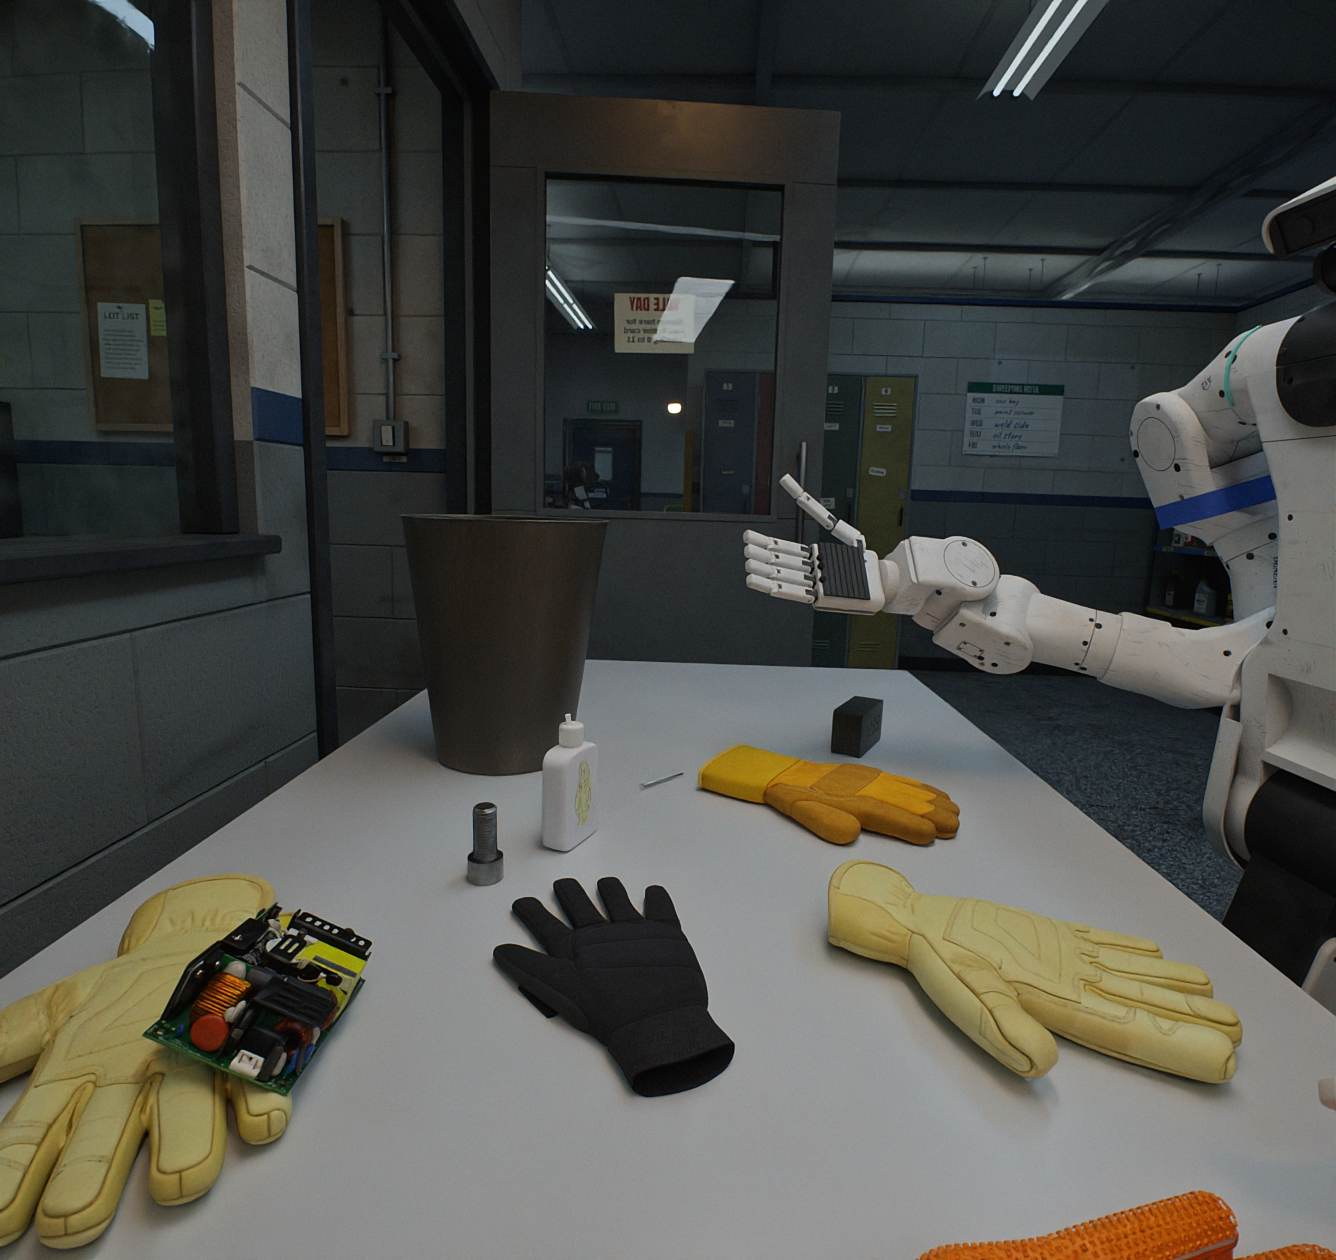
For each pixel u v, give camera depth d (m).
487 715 0.859
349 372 2.167
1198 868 2.227
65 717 0.715
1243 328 4.414
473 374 1.984
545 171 1.874
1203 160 5.468
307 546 1.132
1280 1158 0.373
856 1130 0.388
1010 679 4.736
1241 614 0.825
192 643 0.889
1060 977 0.473
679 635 2.088
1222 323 4.495
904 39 4.207
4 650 0.649
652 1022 0.437
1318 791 0.694
